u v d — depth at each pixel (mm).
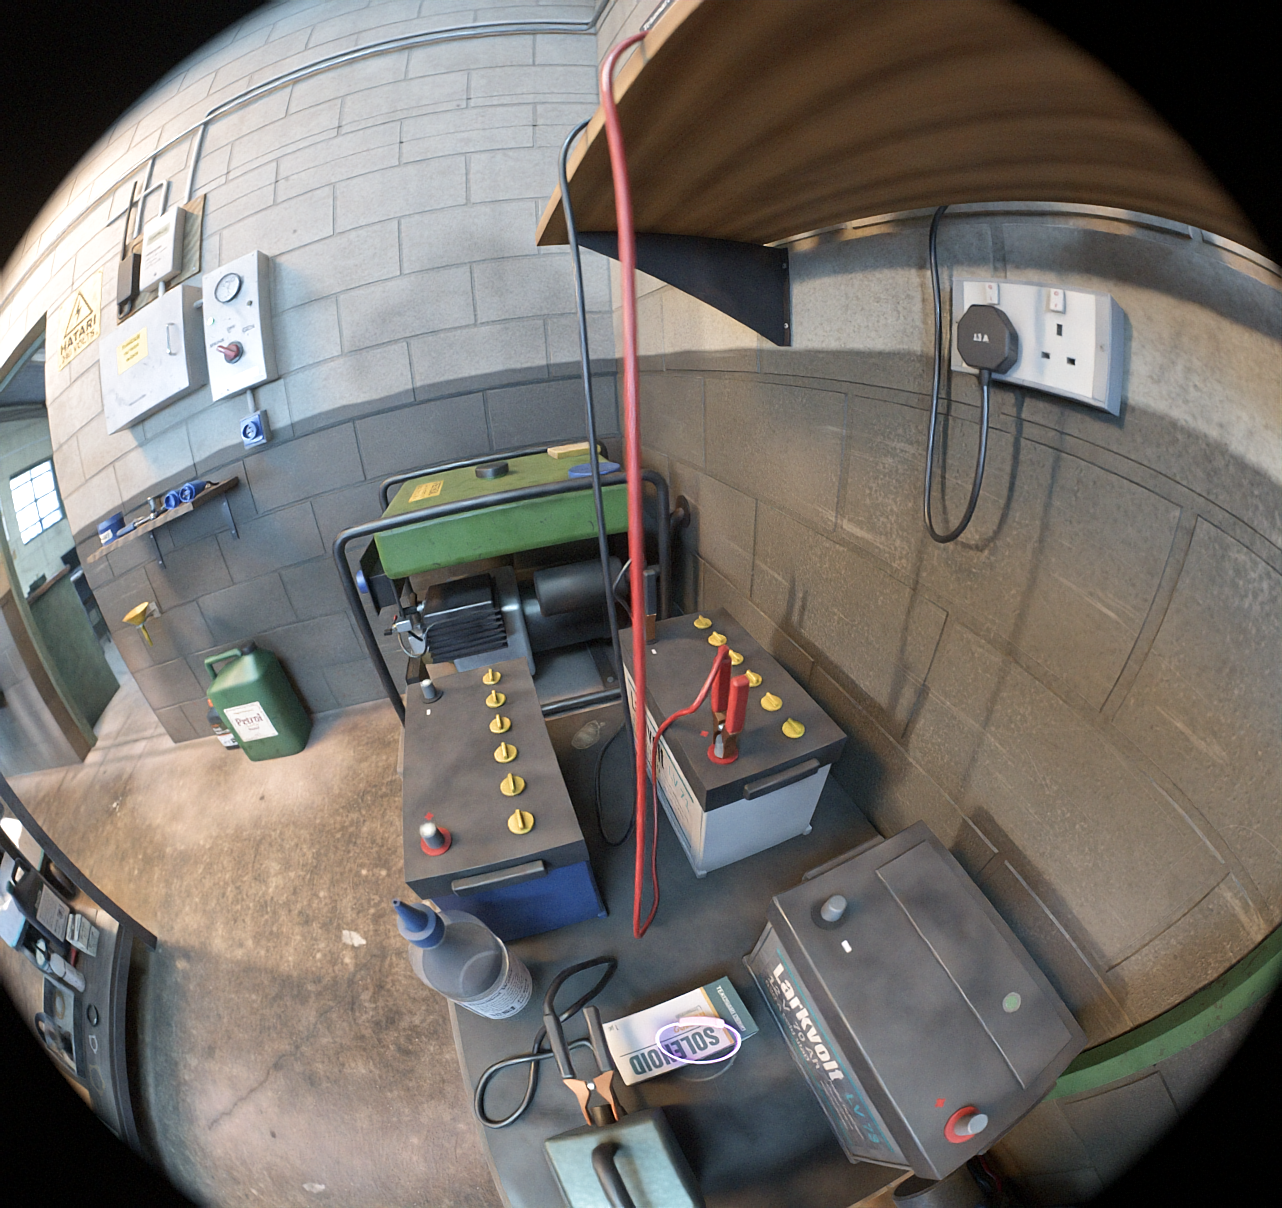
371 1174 264
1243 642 104
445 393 1131
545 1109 272
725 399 734
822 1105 248
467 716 519
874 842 357
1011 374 231
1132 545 197
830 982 246
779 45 67
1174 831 153
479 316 1045
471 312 1030
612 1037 308
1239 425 72
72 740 966
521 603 1130
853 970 250
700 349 758
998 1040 158
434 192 779
